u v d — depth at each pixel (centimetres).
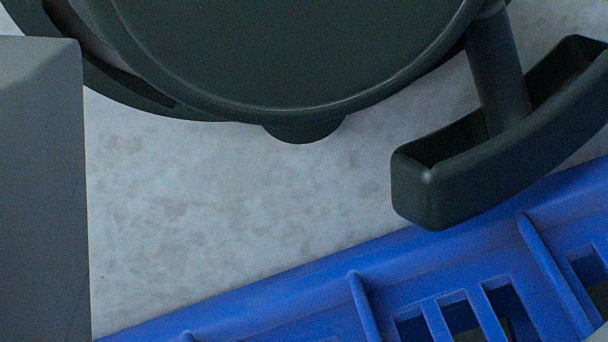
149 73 25.4
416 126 31.9
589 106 29.6
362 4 25.4
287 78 25.9
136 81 29.8
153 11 24.8
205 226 32.4
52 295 12.9
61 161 13.0
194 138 31.1
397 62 26.1
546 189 31.1
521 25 31.0
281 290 31.2
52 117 12.4
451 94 31.6
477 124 30.1
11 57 12.1
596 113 29.8
